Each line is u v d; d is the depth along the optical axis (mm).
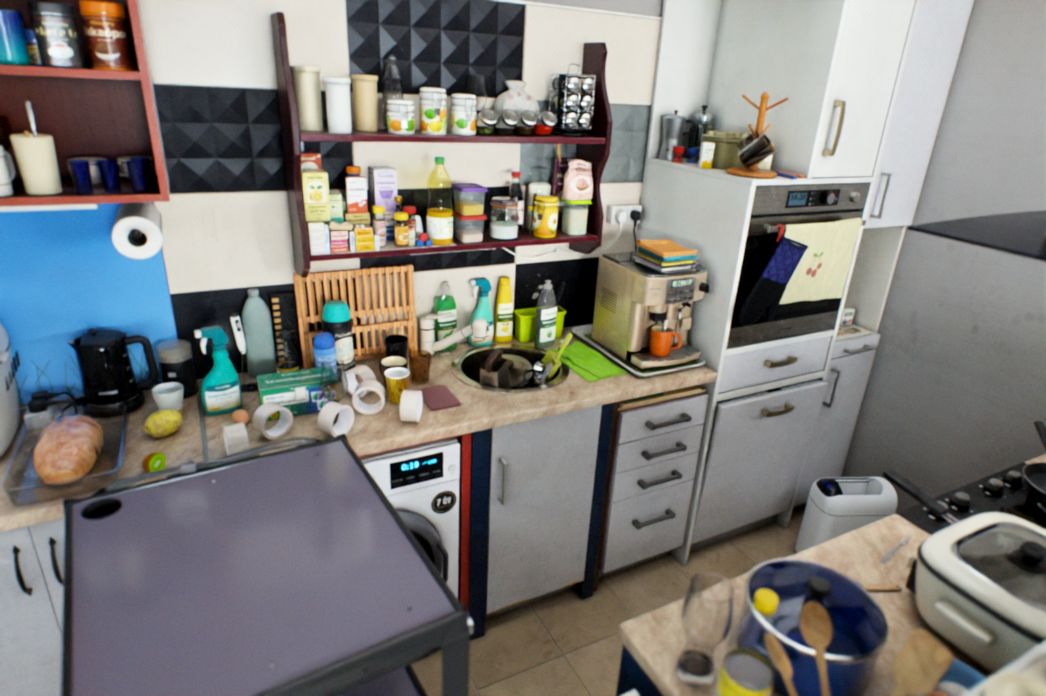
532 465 2167
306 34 1900
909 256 2704
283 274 2119
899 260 2744
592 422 2225
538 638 2370
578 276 2681
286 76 1777
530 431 2108
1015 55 2269
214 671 963
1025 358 2372
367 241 2017
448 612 1095
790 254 2237
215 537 1231
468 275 2439
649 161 2596
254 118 1920
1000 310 2424
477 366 2474
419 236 2104
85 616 1042
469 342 2499
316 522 1289
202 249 1979
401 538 1260
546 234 2316
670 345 2373
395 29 2013
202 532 1242
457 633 1092
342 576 1157
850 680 1088
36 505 1491
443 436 1930
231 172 1941
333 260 2179
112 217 1839
